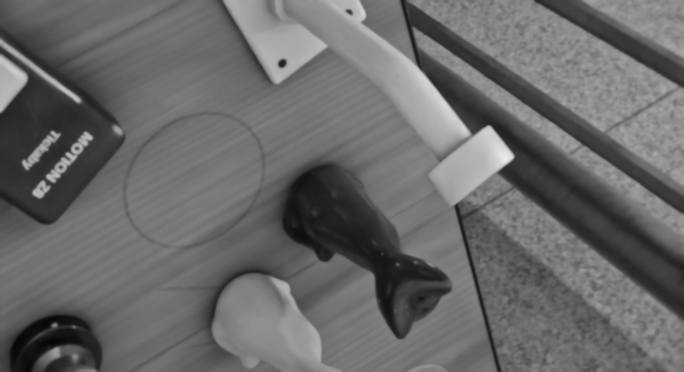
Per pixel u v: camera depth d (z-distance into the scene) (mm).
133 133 588
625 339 870
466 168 489
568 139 1056
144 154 597
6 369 617
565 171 929
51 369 598
